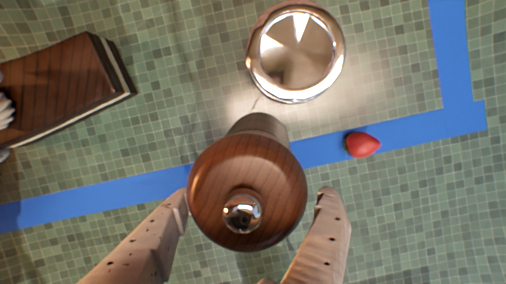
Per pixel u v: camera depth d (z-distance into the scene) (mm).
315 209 106
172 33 256
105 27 256
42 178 277
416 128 264
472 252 281
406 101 261
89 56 219
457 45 253
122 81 243
